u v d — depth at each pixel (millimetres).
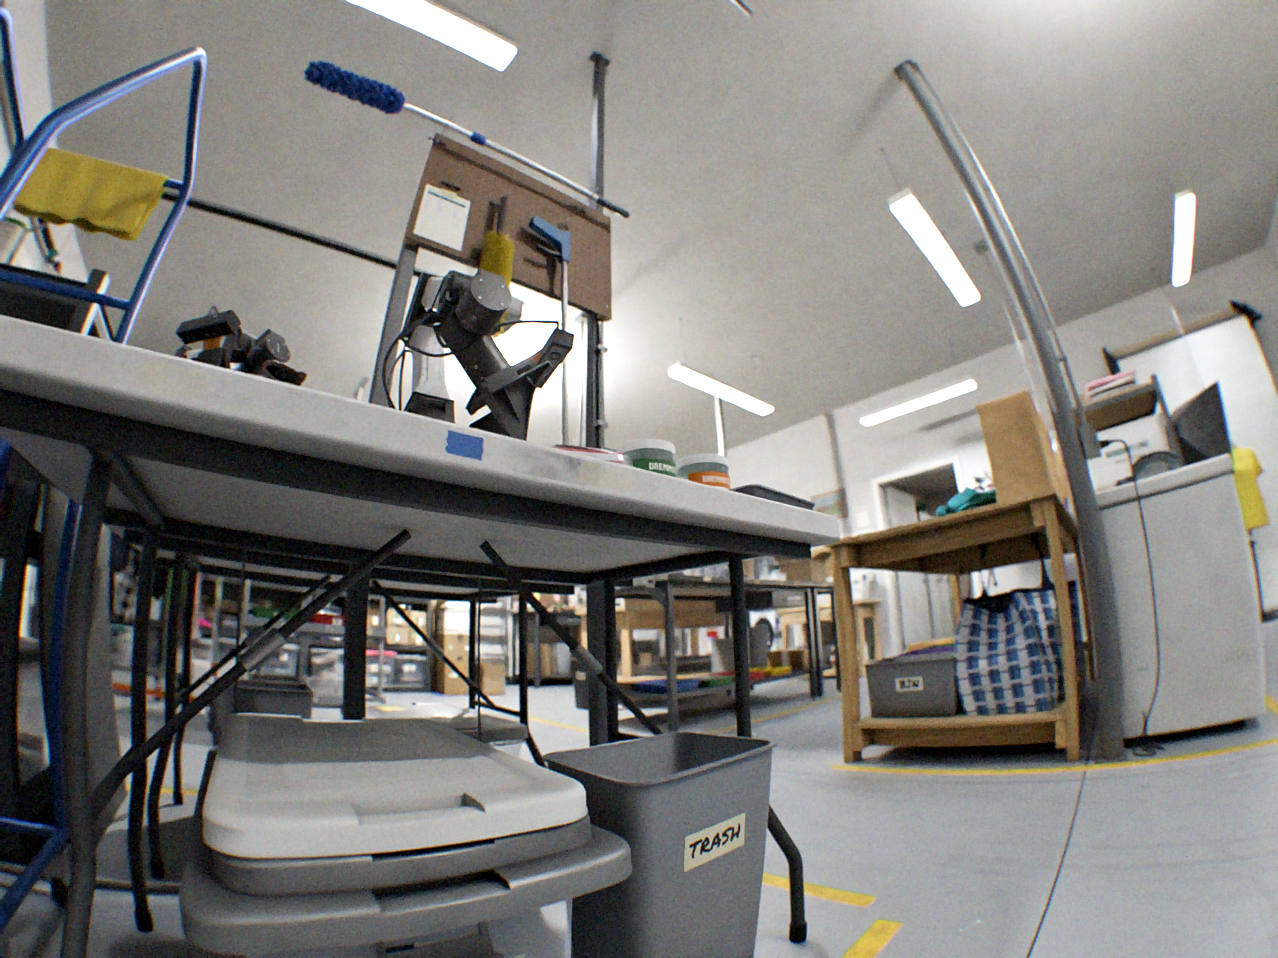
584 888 403
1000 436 1560
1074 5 1374
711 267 3651
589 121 2434
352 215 2897
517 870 391
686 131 2510
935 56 1887
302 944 243
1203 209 2276
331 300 3710
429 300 845
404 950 321
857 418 5846
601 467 572
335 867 307
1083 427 1317
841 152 2586
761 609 3967
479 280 616
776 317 4262
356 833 332
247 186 2473
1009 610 1624
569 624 5957
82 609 294
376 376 1071
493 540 789
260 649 525
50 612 604
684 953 513
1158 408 3054
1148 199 2388
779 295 3966
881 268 3579
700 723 3008
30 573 2435
